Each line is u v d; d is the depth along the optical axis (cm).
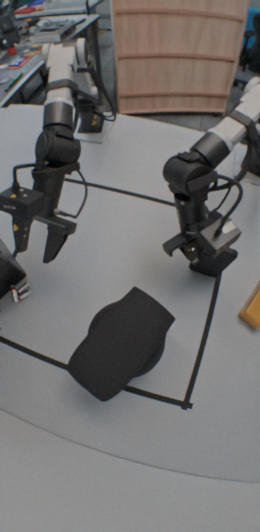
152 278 62.7
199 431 49.8
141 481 38.7
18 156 78.2
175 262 64.1
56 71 38.9
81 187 72.6
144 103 187.0
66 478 32.8
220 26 127.9
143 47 143.7
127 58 150.8
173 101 186.7
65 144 39.7
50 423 50.7
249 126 36.4
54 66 38.8
